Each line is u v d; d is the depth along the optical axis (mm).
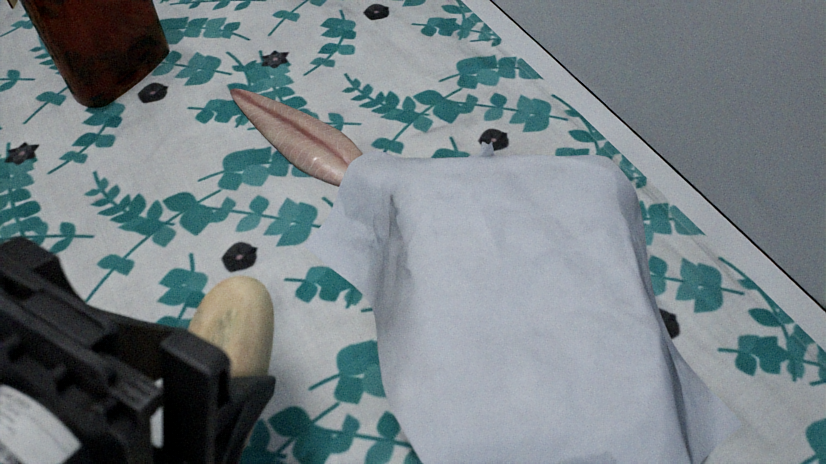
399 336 343
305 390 382
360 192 422
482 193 381
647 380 316
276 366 391
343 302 417
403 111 518
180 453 219
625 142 504
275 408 376
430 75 544
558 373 317
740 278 433
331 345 399
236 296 296
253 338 294
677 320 413
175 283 423
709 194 469
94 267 429
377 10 594
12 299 203
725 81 413
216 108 517
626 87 497
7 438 181
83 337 190
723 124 430
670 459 303
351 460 359
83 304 199
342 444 364
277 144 487
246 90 525
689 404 362
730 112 420
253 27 577
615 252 358
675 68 446
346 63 551
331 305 416
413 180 389
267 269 430
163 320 407
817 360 398
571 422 302
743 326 412
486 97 529
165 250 438
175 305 414
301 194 468
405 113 517
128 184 470
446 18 589
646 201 469
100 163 482
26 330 189
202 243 442
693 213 465
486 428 301
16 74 537
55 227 447
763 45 378
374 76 542
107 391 184
